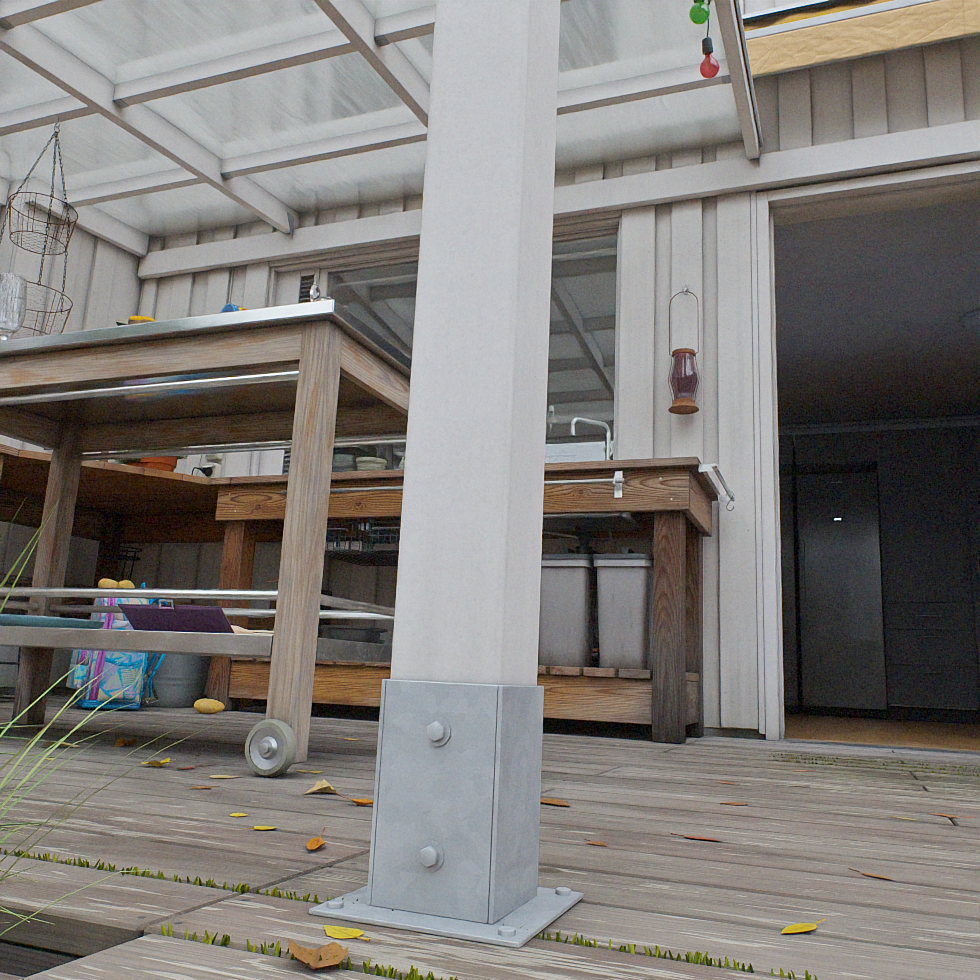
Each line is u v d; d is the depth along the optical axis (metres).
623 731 3.327
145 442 2.373
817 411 7.412
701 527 3.192
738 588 3.327
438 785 0.676
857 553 6.814
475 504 0.719
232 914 0.650
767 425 3.417
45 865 0.776
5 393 2.197
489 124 0.792
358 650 1.689
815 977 0.565
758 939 0.654
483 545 0.709
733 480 3.418
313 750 1.965
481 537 0.711
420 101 3.243
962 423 7.322
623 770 1.852
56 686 4.186
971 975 0.593
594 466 2.990
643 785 1.602
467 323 0.757
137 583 4.356
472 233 0.775
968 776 2.103
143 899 0.681
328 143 3.704
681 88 3.195
